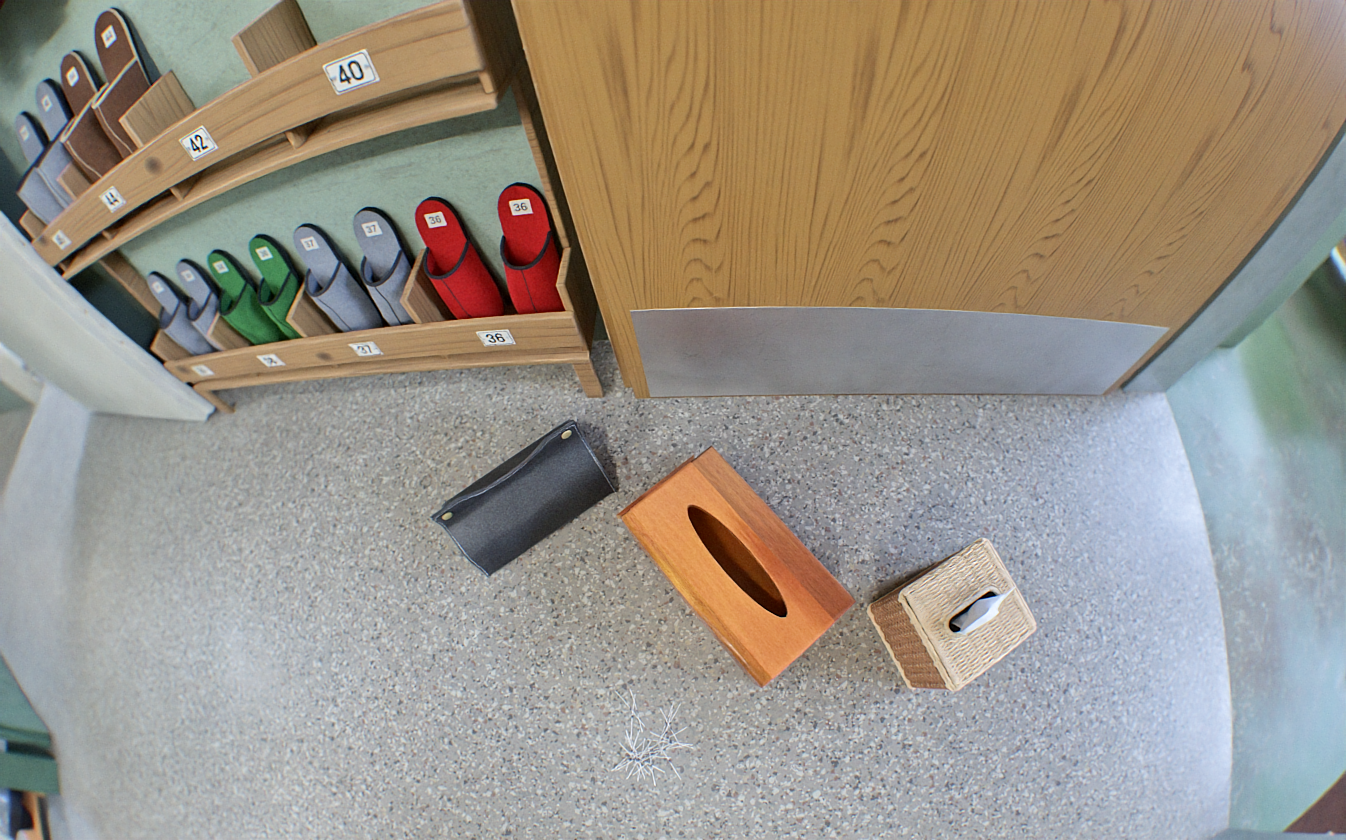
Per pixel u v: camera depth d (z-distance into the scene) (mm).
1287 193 308
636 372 768
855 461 785
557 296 707
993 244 503
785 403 837
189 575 736
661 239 527
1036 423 794
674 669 665
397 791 583
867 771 583
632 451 813
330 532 773
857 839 540
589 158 431
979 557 559
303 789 569
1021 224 470
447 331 682
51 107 234
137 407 864
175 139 318
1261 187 321
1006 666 626
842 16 301
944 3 276
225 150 355
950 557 603
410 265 681
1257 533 644
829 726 616
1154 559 663
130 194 354
